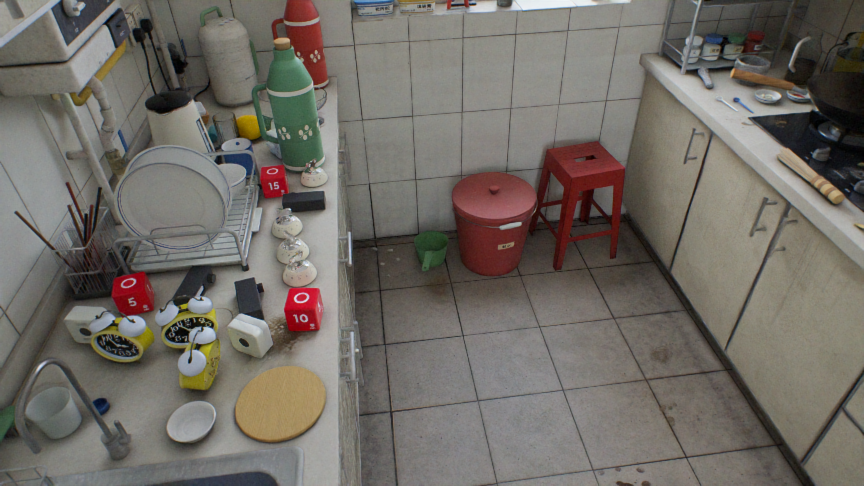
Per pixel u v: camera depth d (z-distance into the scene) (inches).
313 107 61.18
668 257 90.79
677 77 82.60
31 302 45.38
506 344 85.35
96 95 53.27
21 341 43.05
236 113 76.79
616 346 84.57
